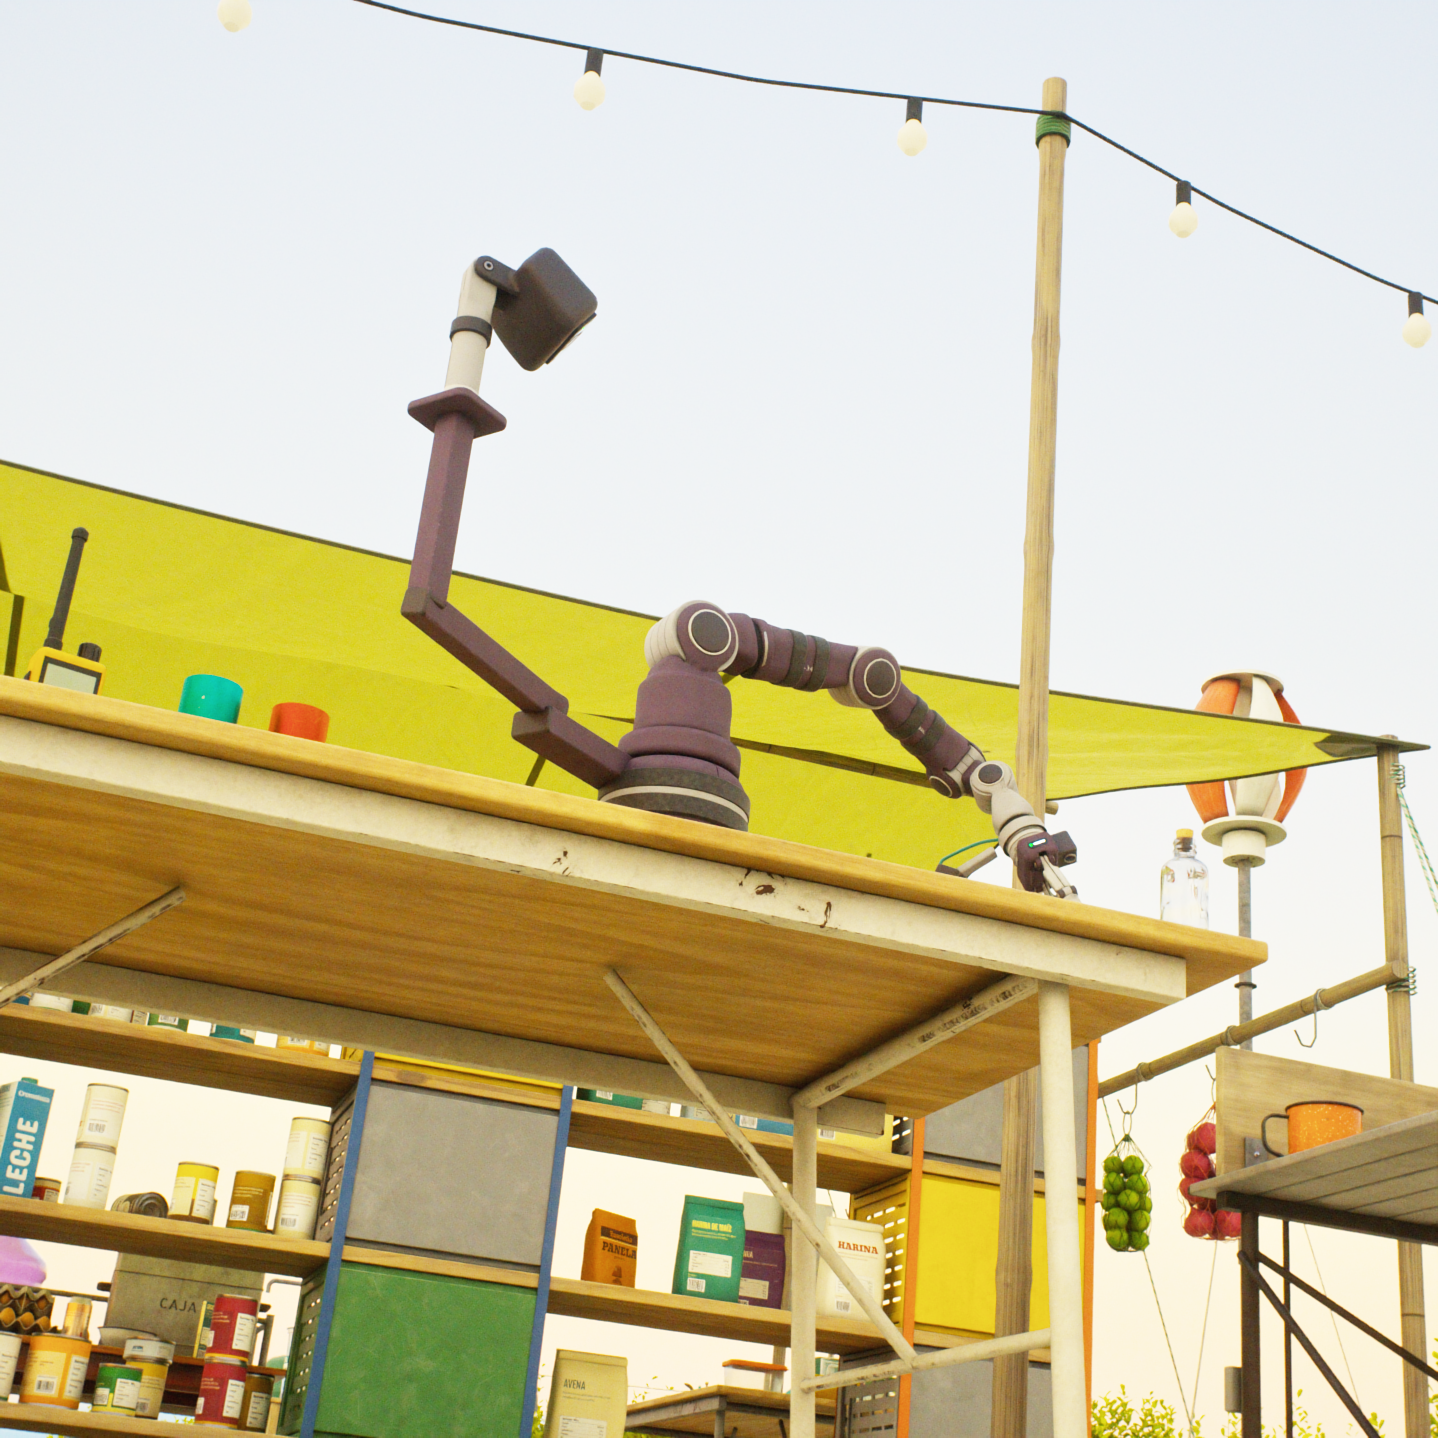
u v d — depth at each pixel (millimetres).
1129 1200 4859
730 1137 1861
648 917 1744
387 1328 3680
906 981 1841
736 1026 2027
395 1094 3833
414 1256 3740
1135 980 1685
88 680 1705
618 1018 2041
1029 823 1962
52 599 4564
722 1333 4117
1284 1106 2599
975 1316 4045
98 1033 3718
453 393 1628
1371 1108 2640
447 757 5931
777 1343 4176
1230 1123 2565
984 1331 4041
